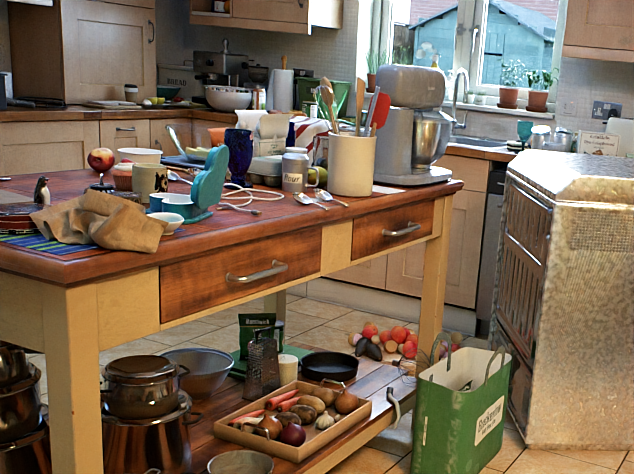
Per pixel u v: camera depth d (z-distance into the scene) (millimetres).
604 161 3046
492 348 3441
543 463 2755
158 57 4812
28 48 3891
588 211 2602
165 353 2560
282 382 2646
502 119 4253
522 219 2996
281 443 2186
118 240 1389
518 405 2968
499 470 2678
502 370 2653
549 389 2753
